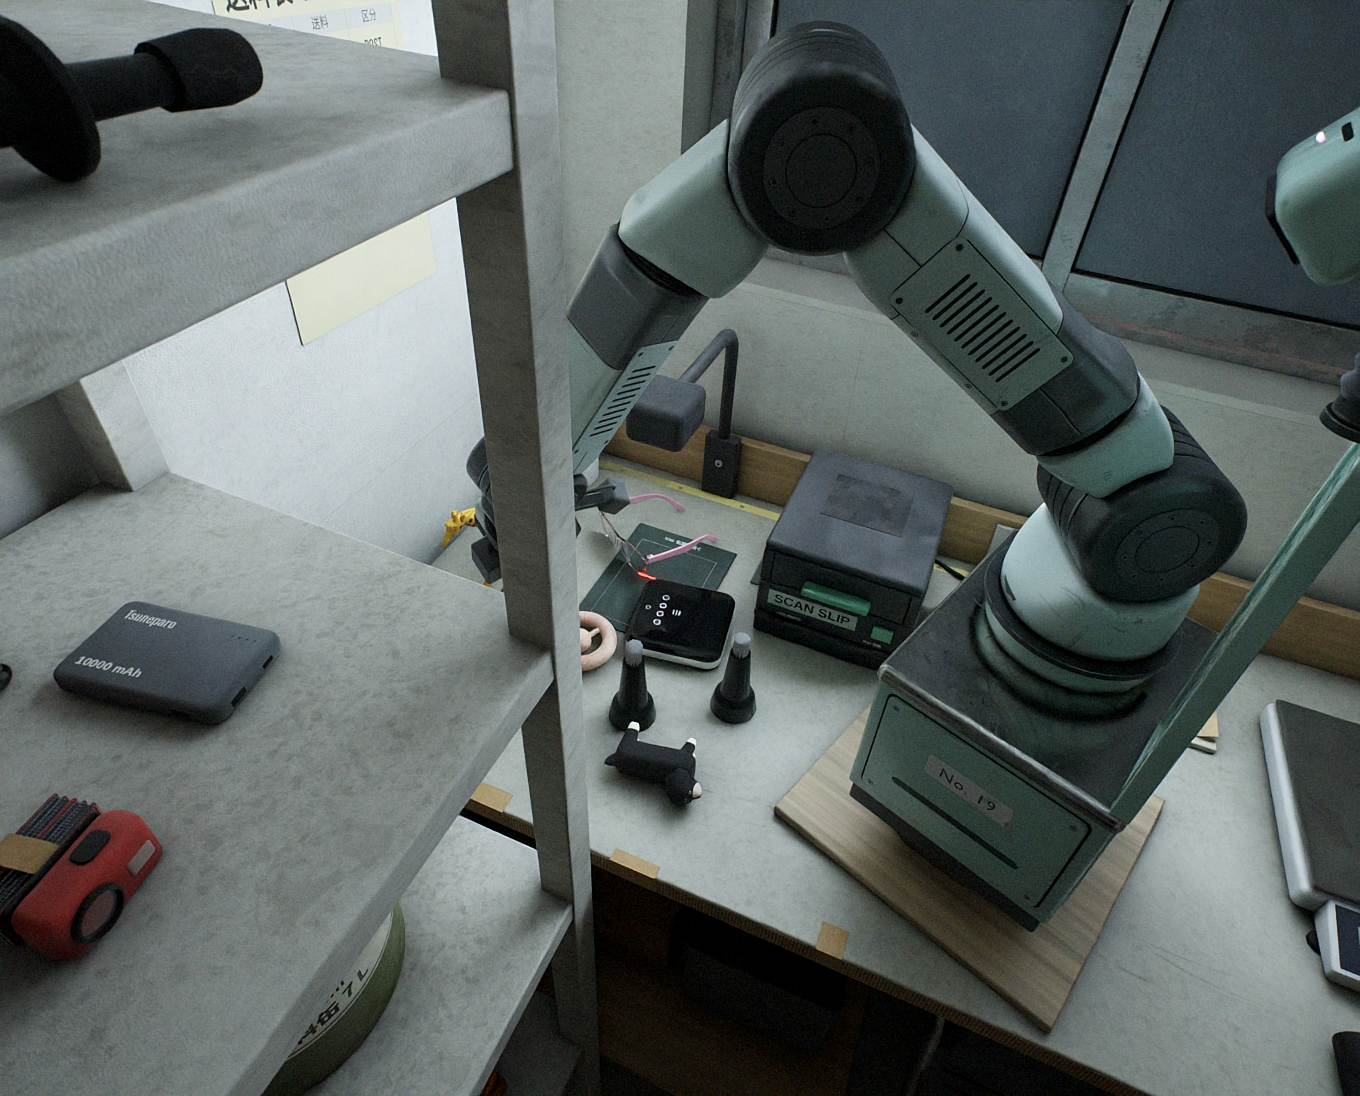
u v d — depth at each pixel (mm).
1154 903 795
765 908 766
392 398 937
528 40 317
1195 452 574
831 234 451
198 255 215
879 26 968
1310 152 367
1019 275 474
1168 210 945
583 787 669
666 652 970
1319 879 777
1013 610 679
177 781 438
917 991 719
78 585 540
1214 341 999
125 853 378
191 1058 344
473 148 308
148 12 373
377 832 424
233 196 220
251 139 250
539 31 322
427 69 334
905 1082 1213
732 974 1169
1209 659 565
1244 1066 693
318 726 470
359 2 735
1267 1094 678
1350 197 331
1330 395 947
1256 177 896
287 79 306
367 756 458
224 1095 335
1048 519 683
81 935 358
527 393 406
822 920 761
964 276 471
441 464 1069
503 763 864
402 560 579
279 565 566
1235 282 961
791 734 918
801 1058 1256
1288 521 985
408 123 275
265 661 491
